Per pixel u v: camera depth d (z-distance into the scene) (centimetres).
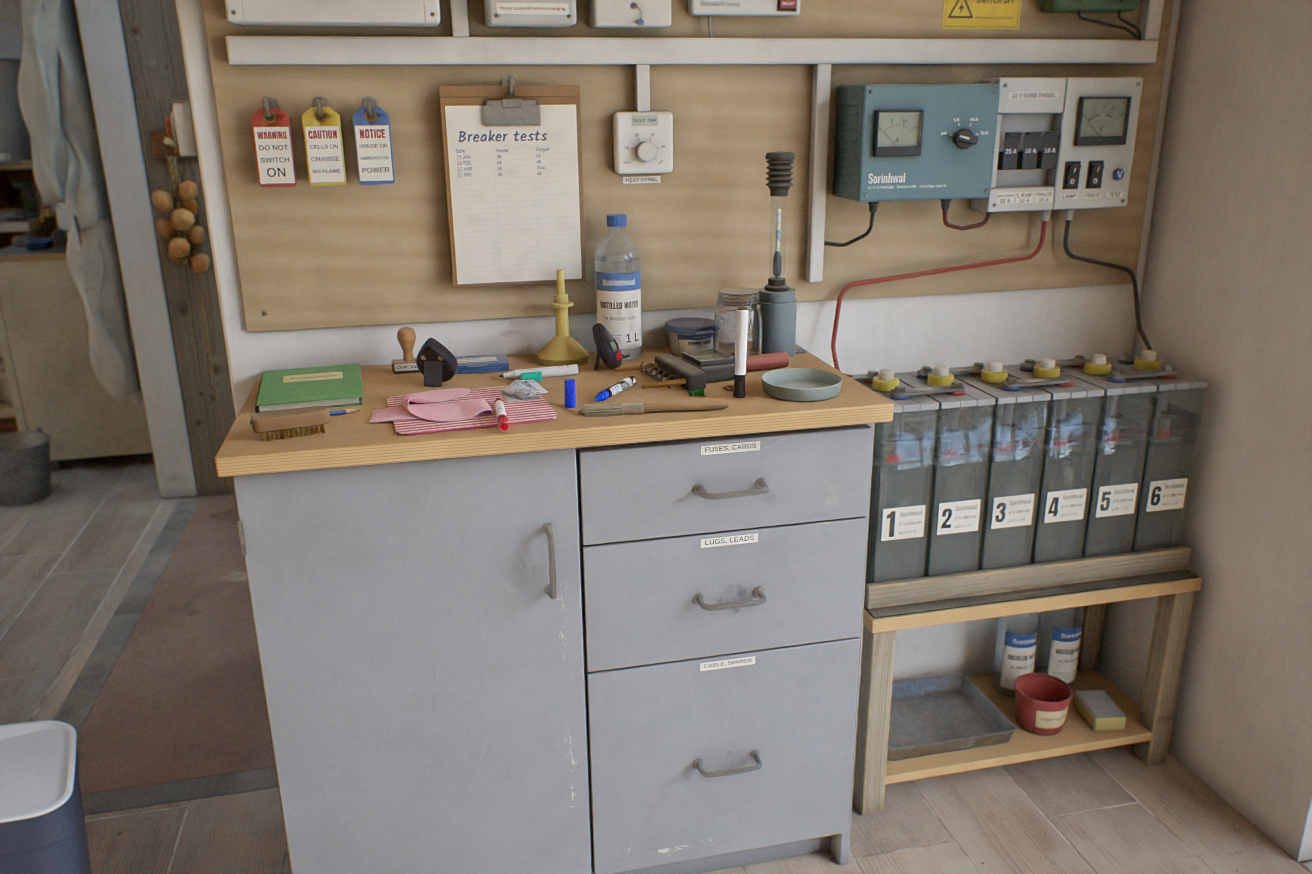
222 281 167.3
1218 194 186.8
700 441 148.8
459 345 179.4
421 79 163.9
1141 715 208.0
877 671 184.7
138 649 255.7
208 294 335.7
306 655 144.3
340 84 161.4
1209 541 195.9
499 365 171.0
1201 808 195.3
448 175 166.4
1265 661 184.9
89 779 206.6
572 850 165.0
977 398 177.9
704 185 179.7
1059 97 182.5
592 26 165.3
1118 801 197.4
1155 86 193.8
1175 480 192.4
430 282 173.8
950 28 181.2
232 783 205.0
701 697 161.9
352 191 166.6
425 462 139.8
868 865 181.6
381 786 153.4
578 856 165.6
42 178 312.6
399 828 156.3
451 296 175.4
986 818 193.1
